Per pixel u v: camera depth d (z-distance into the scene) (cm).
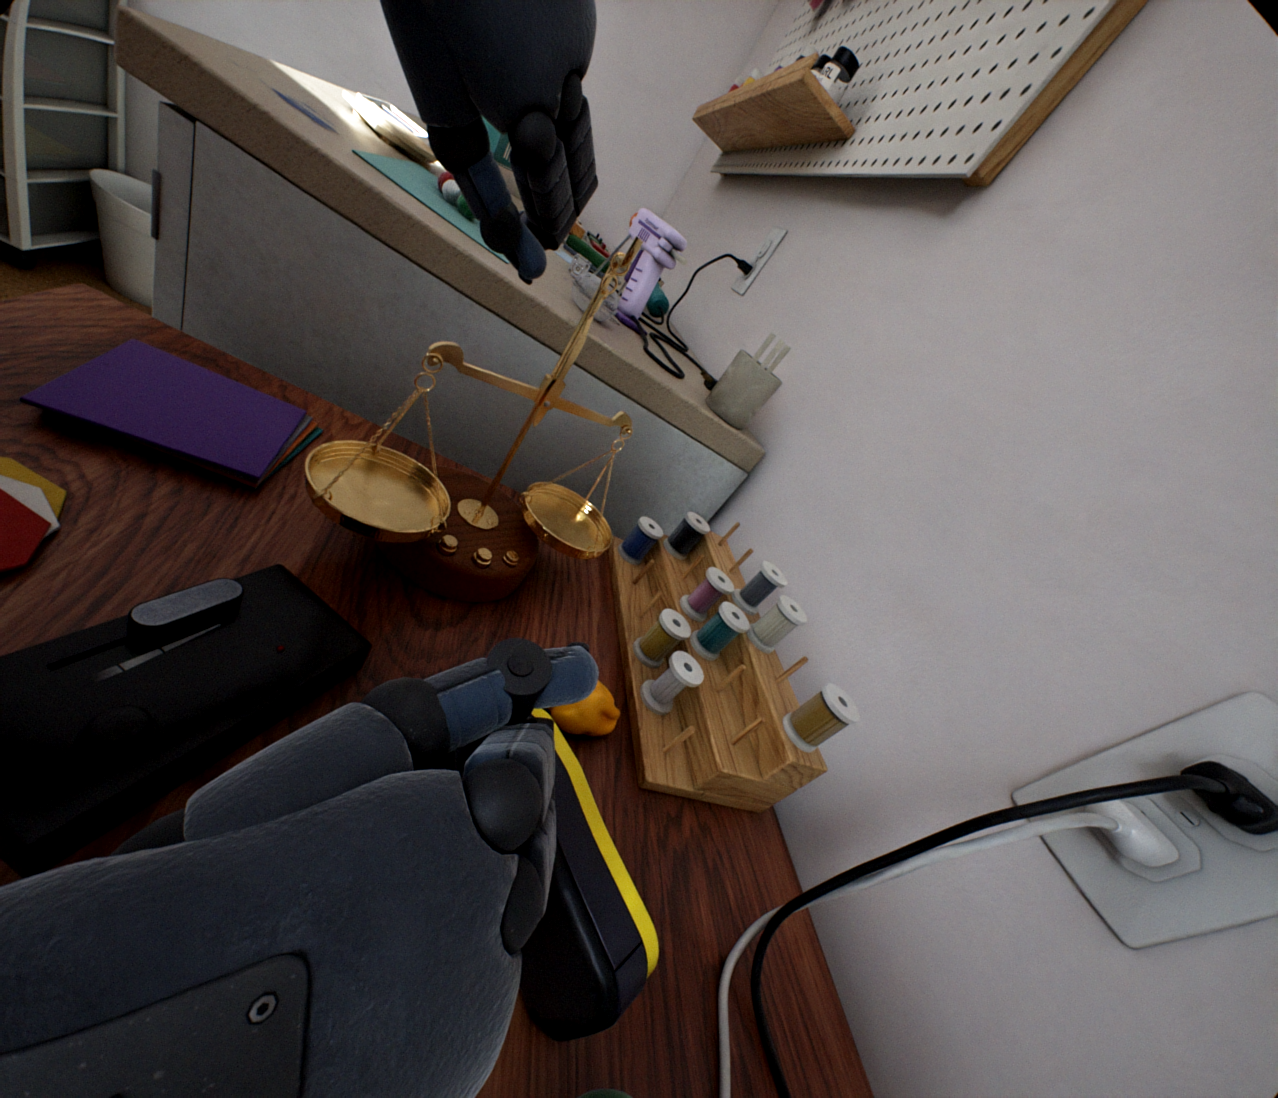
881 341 51.9
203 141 37.3
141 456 28.9
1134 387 31.3
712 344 89.3
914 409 44.8
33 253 138.1
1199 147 33.9
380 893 7.7
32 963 6.0
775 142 87.0
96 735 16.6
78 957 6.2
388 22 16.2
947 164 48.4
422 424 52.3
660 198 162.8
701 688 37.6
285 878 7.3
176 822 8.0
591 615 43.1
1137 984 22.8
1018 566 32.7
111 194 130.5
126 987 6.2
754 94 77.0
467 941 8.4
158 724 18.5
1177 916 22.2
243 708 20.3
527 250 21.5
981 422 38.8
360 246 41.9
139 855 7.3
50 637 20.8
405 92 141.5
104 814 16.9
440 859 8.4
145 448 29.4
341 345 46.6
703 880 30.5
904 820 32.7
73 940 6.2
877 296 55.2
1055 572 30.8
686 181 154.4
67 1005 6.0
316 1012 7.0
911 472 42.5
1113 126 39.6
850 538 45.5
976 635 33.2
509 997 9.0
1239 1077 19.9
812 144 76.4
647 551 51.0
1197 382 28.9
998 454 36.6
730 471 60.4
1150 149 36.5
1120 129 39.0
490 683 11.9
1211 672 24.3
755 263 84.8
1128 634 27.0
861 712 38.1
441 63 16.4
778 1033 26.6
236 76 37.8
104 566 23.7
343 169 38.8
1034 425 35.3
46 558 22.7
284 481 33.6
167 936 6.5
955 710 32.6
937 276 48.7
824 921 34.7
